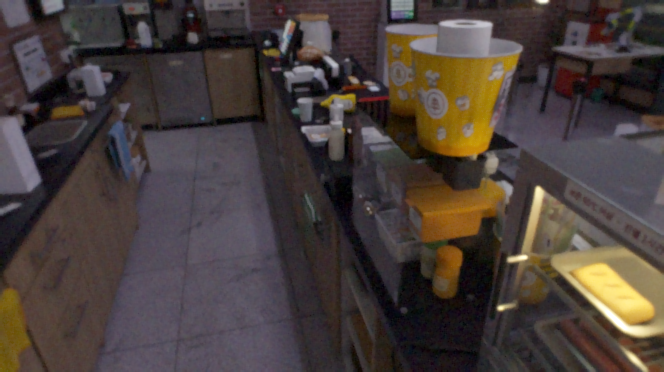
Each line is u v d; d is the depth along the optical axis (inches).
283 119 116.73
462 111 30.65
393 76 40.12
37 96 103.76
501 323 30.40
